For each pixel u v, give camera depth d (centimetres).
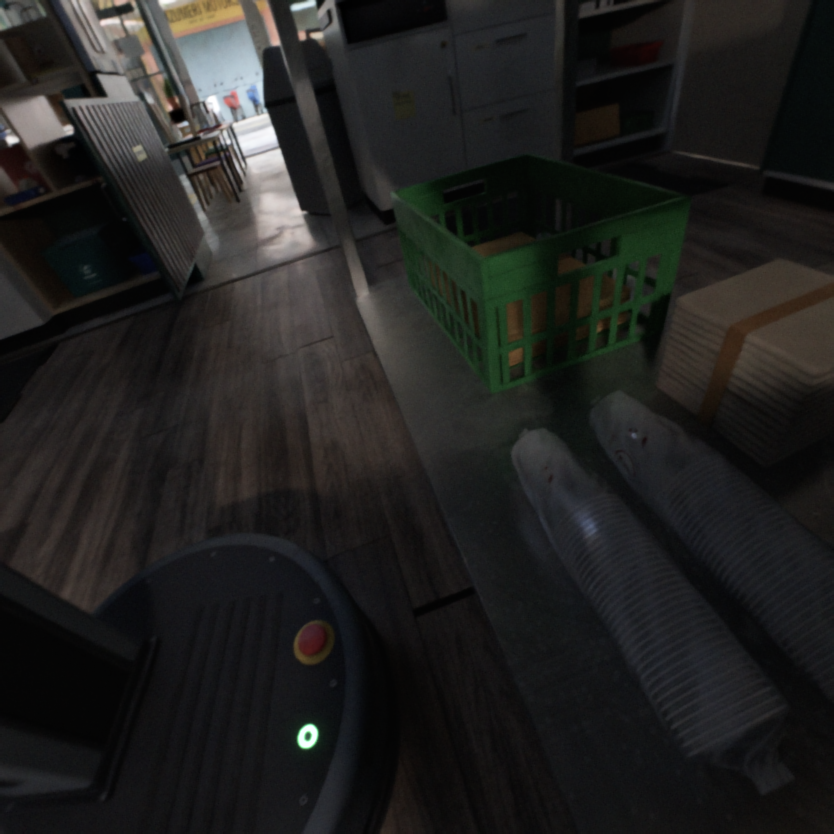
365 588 72.6
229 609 50.1
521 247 57.3
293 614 48.3
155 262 150.2
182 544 87.4
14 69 161.8
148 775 38.7
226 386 130.2
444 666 61.1
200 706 42.6
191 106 539.8
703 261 130.0
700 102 196.1
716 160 198.3
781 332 46.5
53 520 100.9
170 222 177.6
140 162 161.8
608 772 34.2
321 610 48.1
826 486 48.4
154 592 54.0
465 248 60.7
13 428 139.8
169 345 161.8
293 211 277.5
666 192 63.1
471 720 55.4
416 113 180.8
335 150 231.4
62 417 138.0
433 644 63.7
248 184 398.3
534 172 95.8
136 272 211.2
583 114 209.3
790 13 148.9
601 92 247.3
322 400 114.7
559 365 73.3
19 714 32.6
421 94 176.7
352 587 73.2
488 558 51.0
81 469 114.1
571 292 64.7
